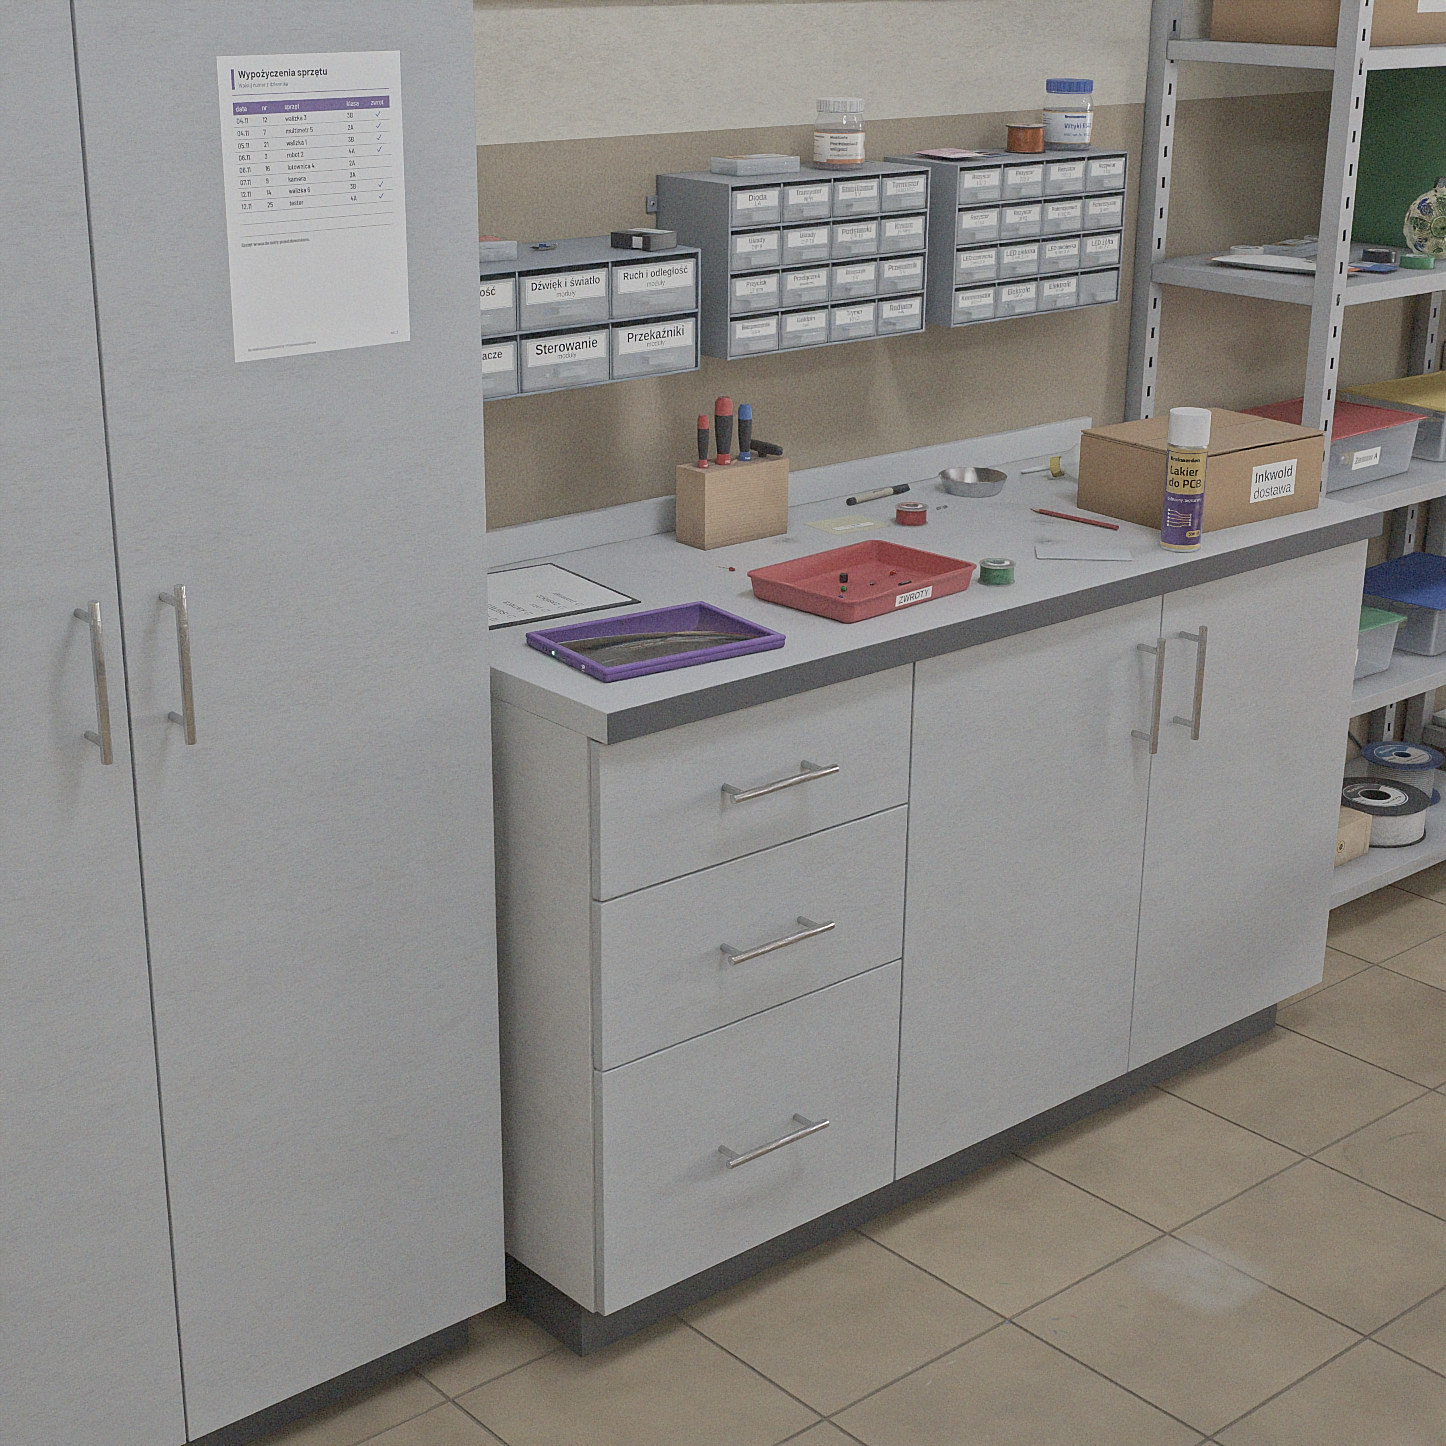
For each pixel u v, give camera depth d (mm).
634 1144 2818
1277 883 3624
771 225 3146
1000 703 3062
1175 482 3239
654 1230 2882
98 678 2276
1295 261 3776
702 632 2828
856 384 3548
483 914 2738
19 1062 2377
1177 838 3412
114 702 2342
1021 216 3467
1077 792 3222
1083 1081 3413
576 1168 2833
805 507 3498
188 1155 2547
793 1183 3035
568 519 3221
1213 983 3577
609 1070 2761
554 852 2723
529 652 2794
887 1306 3074
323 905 2580
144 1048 2473
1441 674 4145
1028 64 3616
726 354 3155
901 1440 2803
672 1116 2850
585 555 3222
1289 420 3959
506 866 2809
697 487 3234
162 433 2300
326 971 2607
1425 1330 3034
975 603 3014
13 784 2292
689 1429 2819
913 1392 2895
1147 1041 3498
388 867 2627
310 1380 2748
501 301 2848
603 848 2658
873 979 3036
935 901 3079
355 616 2509
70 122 2155
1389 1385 2919
